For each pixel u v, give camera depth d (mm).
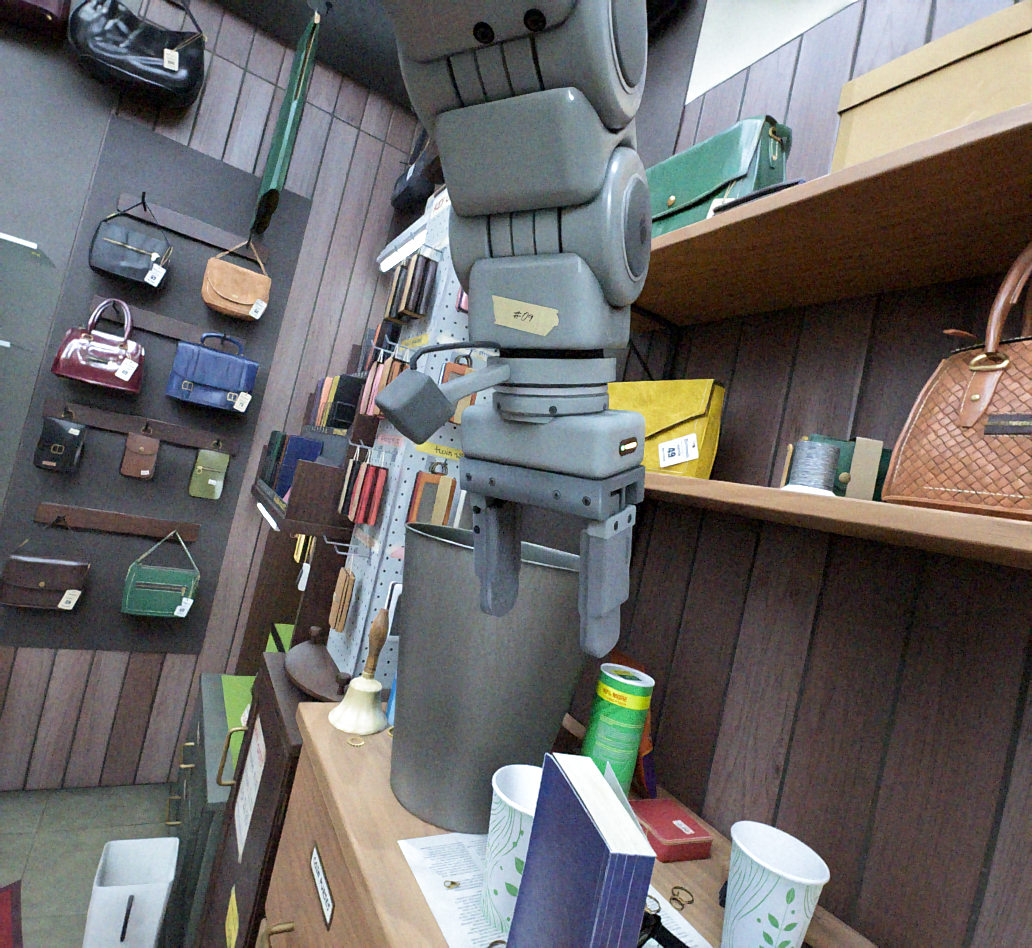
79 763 1758
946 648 554
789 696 674
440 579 599
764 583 733
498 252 269
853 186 499
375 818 580
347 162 2034
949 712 541
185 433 1821
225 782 1204
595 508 273
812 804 626
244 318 1818
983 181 455
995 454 426
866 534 536
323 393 1823
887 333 668
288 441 1551
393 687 808
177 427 1809
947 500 446
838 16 825
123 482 1761
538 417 283
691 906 554
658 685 842
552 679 604
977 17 654
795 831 635
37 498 1655
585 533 292
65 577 1612
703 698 772
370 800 609
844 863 587
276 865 763
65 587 1611
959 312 608
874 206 520
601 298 261
